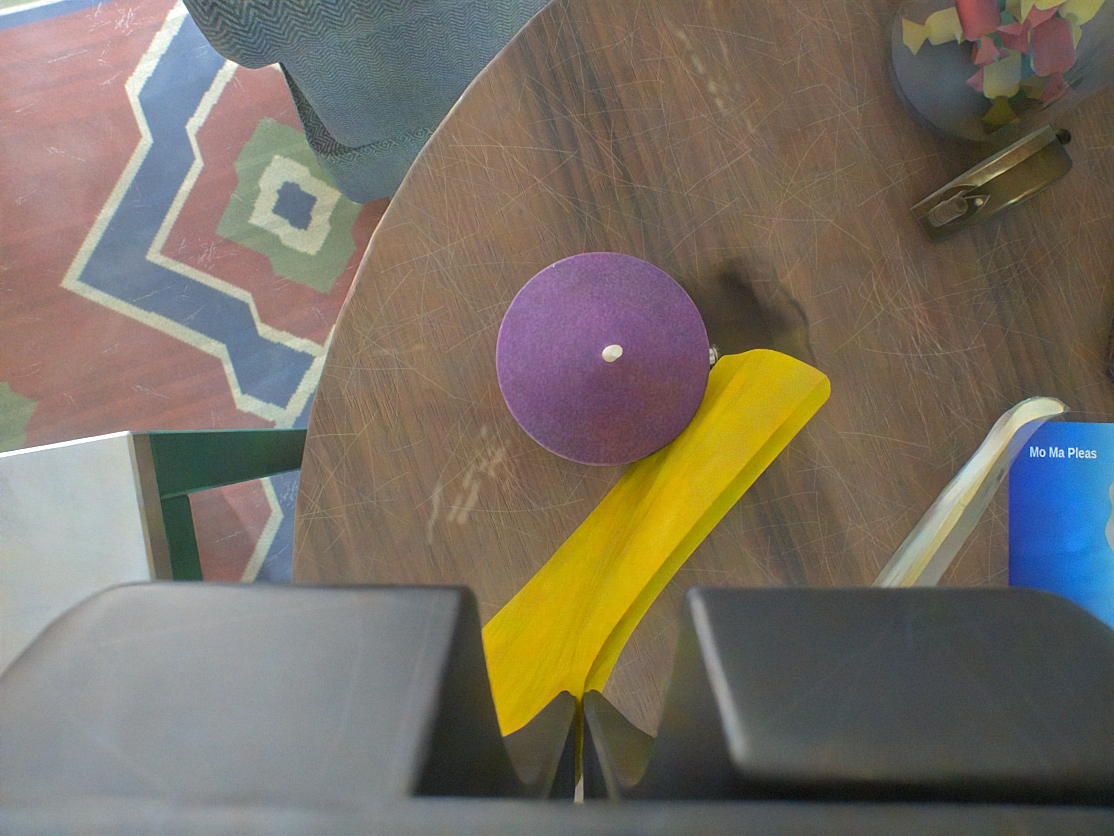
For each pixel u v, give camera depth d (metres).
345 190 0.829
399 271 0.333
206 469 0.342
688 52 0.349
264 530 1.032
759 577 0.339
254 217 1.052
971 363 0.352
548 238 0.339
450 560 0.329
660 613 0.335
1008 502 0.350
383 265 0.333
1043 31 0.311
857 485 0.345
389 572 0.327
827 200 0.351
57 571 0.276
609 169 0.343
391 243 0.334
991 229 0.357
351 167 0.764
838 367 0.347
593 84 0.345
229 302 1.043
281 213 1.055
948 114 0.358
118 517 0.279
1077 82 0.364
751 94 0.350
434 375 0.332
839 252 0.350
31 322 1.021
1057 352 0.356
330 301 1.054
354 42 0.546
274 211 1.054
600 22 0.347
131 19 1.052
